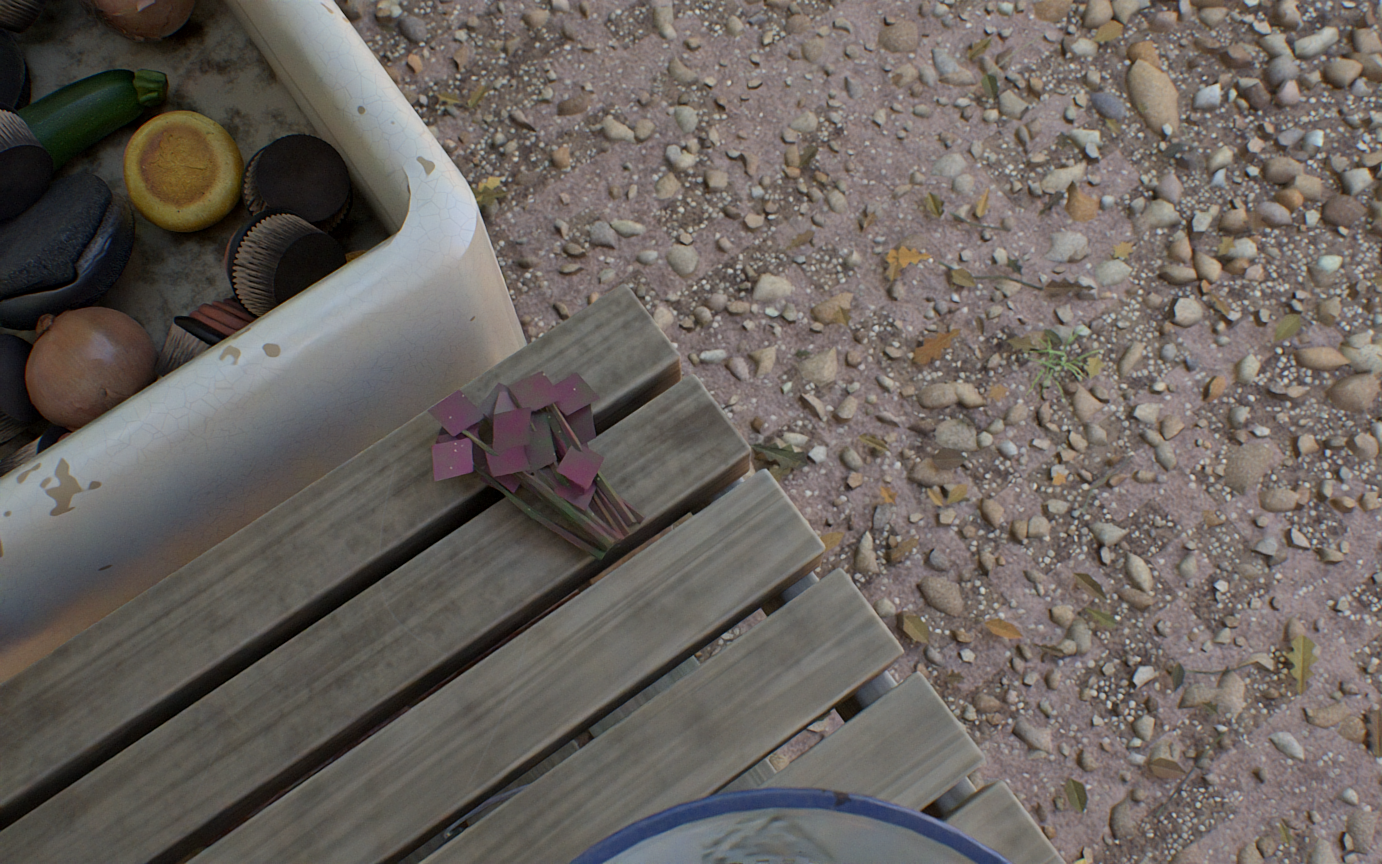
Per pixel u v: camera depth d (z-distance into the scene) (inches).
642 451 24.71
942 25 66.74
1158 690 56.93
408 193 25.47
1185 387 61.08
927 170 64.32
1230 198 64.17
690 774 22.98
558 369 25.21
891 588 58.45
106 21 34.44
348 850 22.71
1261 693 56.77
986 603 58.20
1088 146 64.34
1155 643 57.51
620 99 65.80
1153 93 65.01
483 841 22.71
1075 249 62.64
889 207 63.77
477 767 23.08
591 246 63.54
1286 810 55.35
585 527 23.64
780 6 67.05
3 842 22.84
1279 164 63.83
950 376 61.34
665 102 65.73
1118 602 58.11
